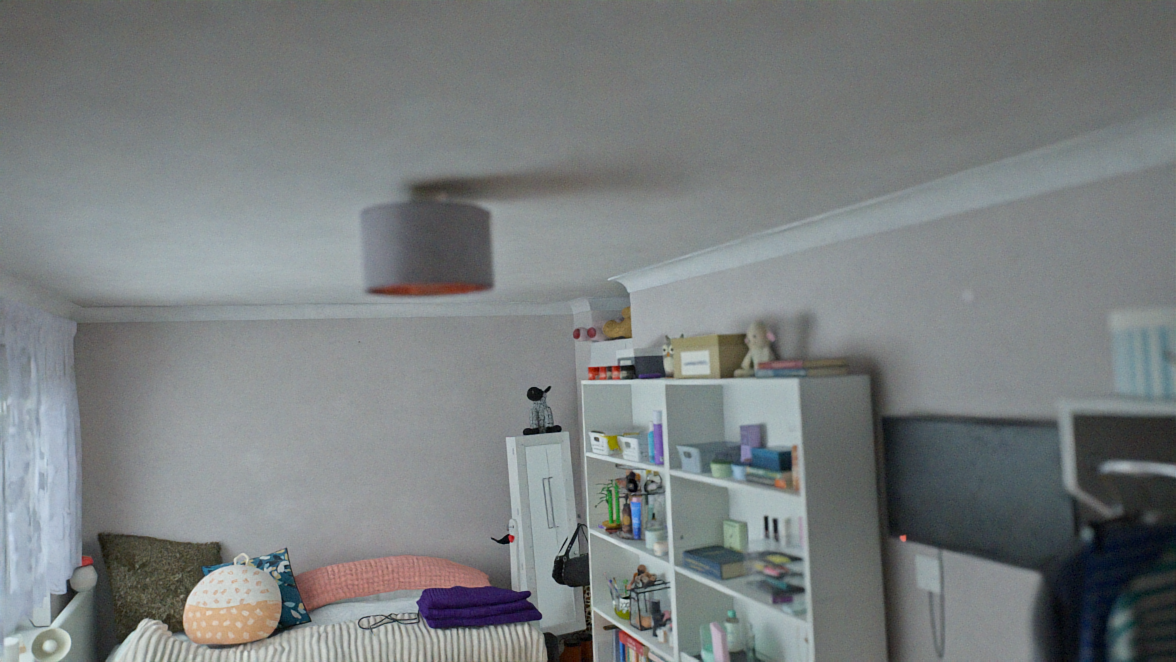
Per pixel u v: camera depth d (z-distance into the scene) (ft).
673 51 3.573
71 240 7.374
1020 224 6.126
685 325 10.922
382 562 14.118
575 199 6.610
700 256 10.196
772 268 9.061
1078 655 4.316
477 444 15.905
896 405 7.364
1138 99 4.600
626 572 12.120
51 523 10.747
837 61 3.787
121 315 13.526
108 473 13.370
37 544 10.044
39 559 10.041
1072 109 4.736
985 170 6.121
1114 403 4.380
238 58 3.427
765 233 8.739
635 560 12.191
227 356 14.189
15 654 9.660
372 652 11.790
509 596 13.139
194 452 13.898
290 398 14.567
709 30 3.365
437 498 15.530
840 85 4.126
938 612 6.974
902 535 6.964
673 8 3.141
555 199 6.574
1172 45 3.783
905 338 7.240
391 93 3.937
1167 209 5.141
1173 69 4.119
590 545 11.911
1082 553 4.412
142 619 12.644
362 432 15.038
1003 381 6.304
